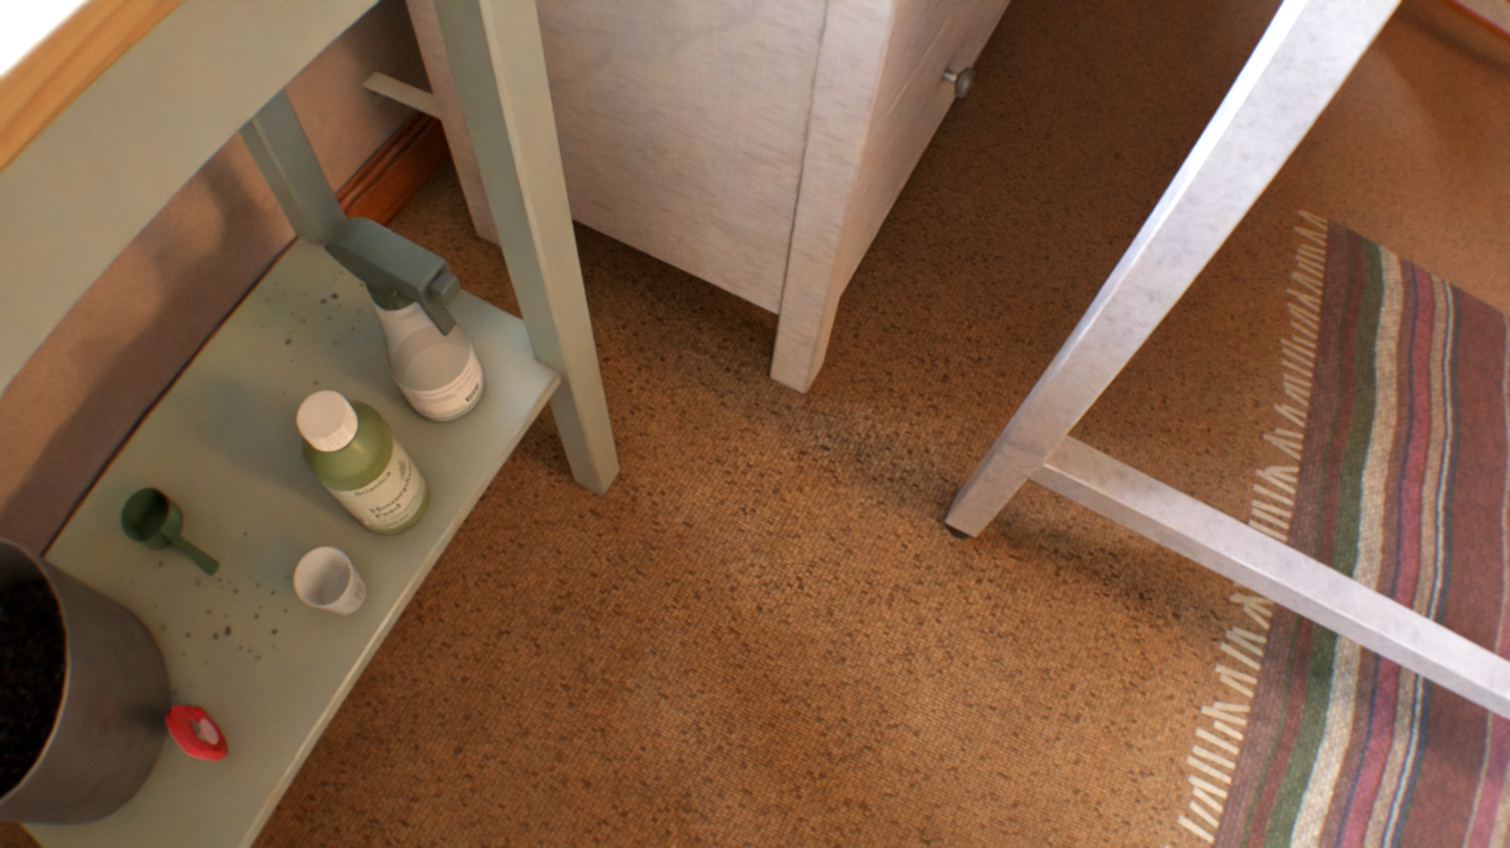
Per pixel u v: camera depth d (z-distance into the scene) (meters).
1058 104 1.224
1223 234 0.442
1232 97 0.397
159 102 0.245
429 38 0.764
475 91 0.425
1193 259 0.467
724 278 0.866
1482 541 0.930
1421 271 1.137
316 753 0.757
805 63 0.593
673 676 0.822
